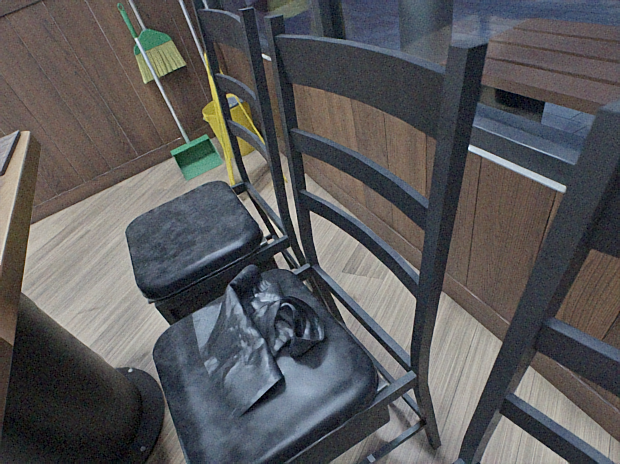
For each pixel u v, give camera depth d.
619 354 0.264
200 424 0.608
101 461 1.071
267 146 0.785
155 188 2.326
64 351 0.954
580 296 0.751
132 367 1.399
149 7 2.038
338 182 1.624
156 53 2.124
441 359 1.096
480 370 1.044
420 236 1.213
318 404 0.577
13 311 0.508
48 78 2.049
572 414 0.914
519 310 0.304
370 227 1.537
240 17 0.634
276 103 1.843
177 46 2.198
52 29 1.933
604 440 0.862
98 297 1.742
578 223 0.231
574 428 0.893
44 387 0.885
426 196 1.071
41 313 0.945
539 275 0.273
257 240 0.936
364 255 1.459
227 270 0.939
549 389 0.965
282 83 0.588
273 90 1.788
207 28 0.887
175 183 2.298
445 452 0.933
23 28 1.887
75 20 1.948
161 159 2.544
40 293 1.895
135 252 0.997
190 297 0.944
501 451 0.903
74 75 2.084
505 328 1.031
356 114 1.193
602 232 0.231
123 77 2.182
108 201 2.383
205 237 0.956
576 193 0.224
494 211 0.851
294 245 0.976
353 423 0.614
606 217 0.224
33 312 0.906
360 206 1.522
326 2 1.114
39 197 2.384
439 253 0.434
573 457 0.348
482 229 0.919
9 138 0.948
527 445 0.896
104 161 2.412
